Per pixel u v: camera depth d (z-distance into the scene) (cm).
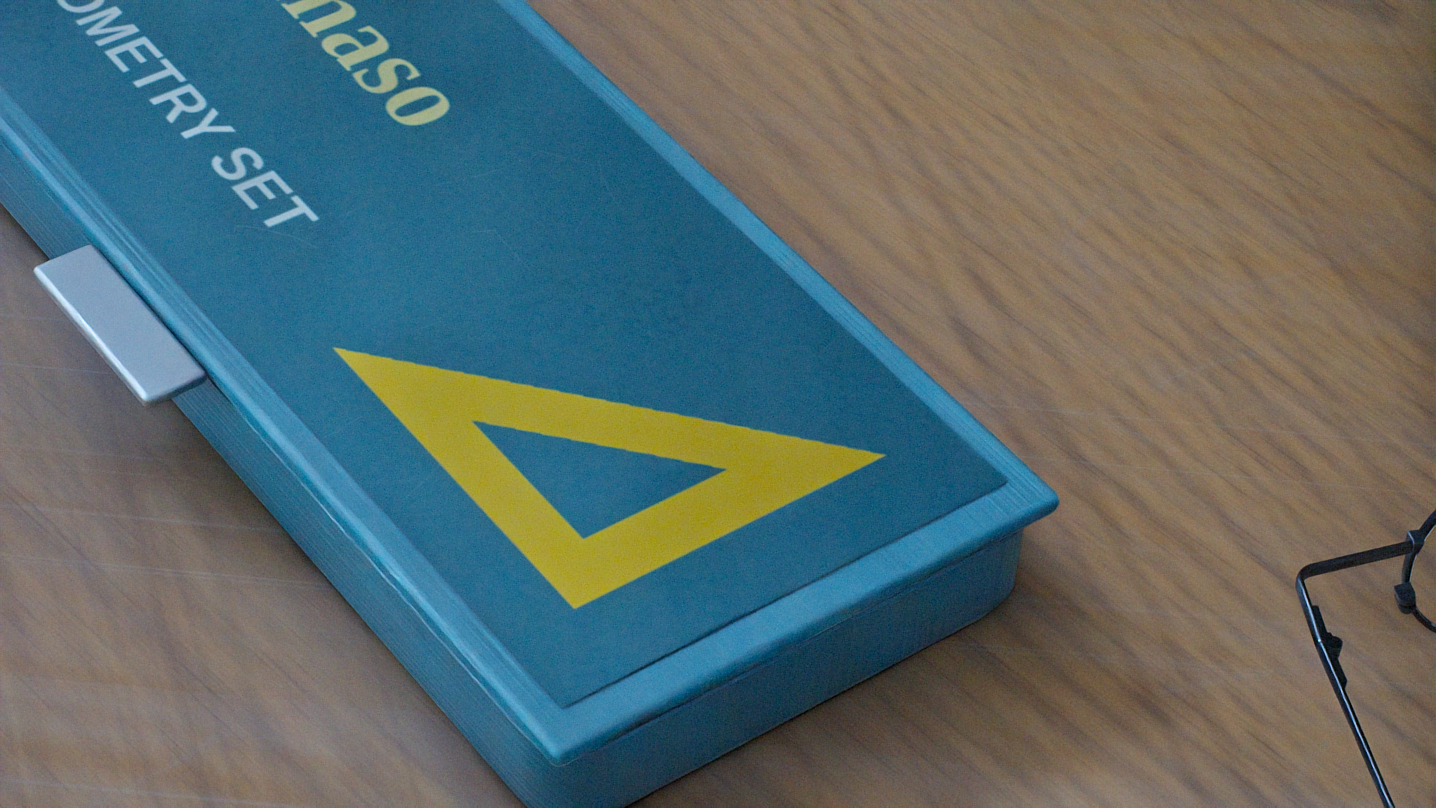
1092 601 48.8
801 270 50.1
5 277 52.3
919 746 46.7
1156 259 54.0
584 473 46.9
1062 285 53.5
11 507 48.9
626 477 46.9
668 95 56.2
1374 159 56.0
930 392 48.5
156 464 49.7
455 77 52.8
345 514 46.3
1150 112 56.6
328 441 47.1
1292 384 52.2
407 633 46.2
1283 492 50.5
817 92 56.5
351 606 47.9
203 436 50.1
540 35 53.7
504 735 44.8
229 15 53.6
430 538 45.9
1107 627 48.4
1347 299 53.6
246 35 53.2
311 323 48.7
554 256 50.0
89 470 49.5
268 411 47.5
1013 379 51.9
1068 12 58.3
